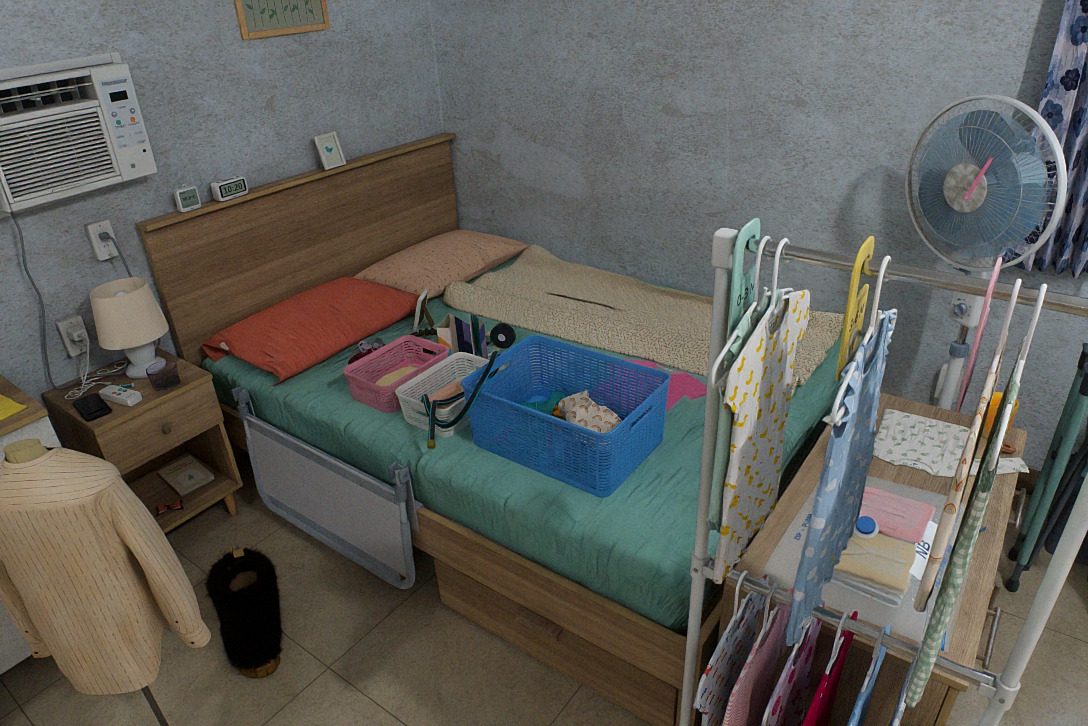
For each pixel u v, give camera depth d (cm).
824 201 239.3
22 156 189.4
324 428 213.8
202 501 236.1
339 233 289.6
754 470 99.2
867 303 245.0
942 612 77.5
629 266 298.9
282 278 273.0
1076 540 78.0
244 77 244.9
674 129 260.9
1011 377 77.4
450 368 219.3
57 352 217.9
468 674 188.2
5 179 184.6
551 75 282.1
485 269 297.9
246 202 252.4
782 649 131.2
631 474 179.9
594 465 168.1
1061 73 177.7
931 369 241.0
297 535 239.5
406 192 313.4
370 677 188.6
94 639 132.3
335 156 276.2
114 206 221.0
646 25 250.2
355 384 212.4
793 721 130.1
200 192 243.1
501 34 287.8
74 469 121.1
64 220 210.0
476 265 293.4
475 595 194.6
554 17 270.3
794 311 96.2
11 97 181.1
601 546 160.0
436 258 290.2
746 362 84.5
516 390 206.9
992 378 72.7
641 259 293.9
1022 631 87.1
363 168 290.9
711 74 243.9
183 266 239.3
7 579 130.9
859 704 101.0
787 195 246.1
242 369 240.1
